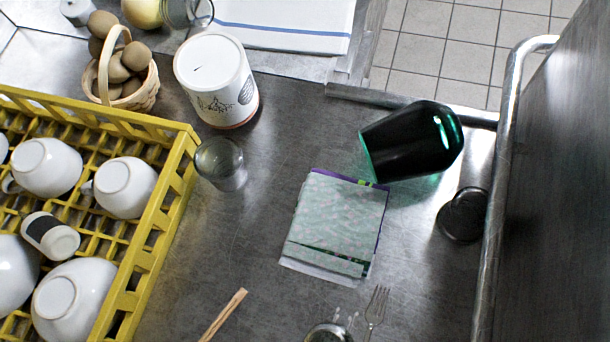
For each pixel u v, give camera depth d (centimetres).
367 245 67.6
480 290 53.1
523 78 179.8
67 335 62.2
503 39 188.1
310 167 75.5
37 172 70.5
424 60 187.4
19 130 81.5
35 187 71.8
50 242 64.4
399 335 63.8
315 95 81.2
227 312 66.5
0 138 78.8
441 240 68.7
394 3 201.0
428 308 64.9
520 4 194.6
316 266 68.3
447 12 196.4
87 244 73.4
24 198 77.8
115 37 70.3
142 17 84.7
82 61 89.0
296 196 73.6
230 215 73.3
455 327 63.6
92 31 72.8
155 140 77.1
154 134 74.8
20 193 76.3
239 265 69.8
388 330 64.2
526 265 51.4
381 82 184.8
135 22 85.6
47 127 83.4
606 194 36.8
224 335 65.8
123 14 86.3
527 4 194.3
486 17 193.5
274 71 84.1
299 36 85.9
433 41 190.9
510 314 53.1
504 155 59.3
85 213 73.7
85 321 62.4
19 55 91.0
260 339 65.1
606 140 38.9
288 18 88.3
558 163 48.7
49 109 77.8
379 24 164.3
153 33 90.4
